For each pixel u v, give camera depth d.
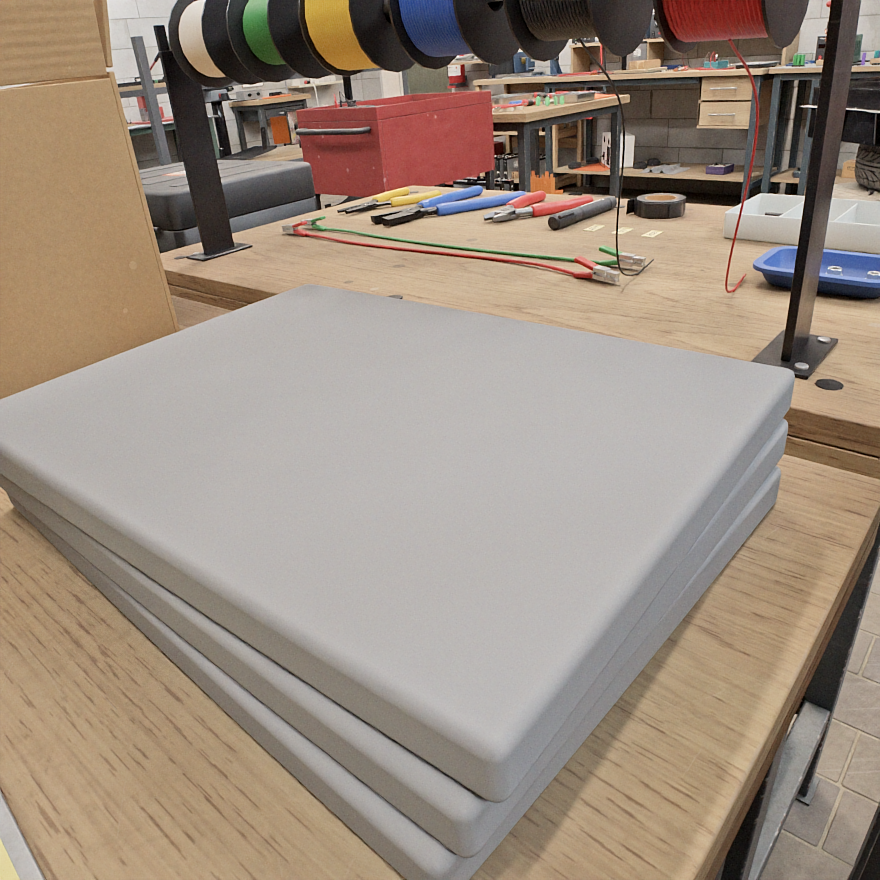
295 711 0.186
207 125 0.765
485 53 0.480
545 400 0.276
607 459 0.234
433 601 0.180
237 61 0.650
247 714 0.207
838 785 1.061
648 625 0.210
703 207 0.838
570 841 0.181
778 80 4.031
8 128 0.421
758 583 0.261
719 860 0.198
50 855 0.187
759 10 0.352
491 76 5.901
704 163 5.038
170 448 0.265
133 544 0.221
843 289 0.522
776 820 0.820
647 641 0.221
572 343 0.326
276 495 0.230
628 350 0.314
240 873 0.180
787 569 0.266
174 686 0.239
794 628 0.240
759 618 0.245
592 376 0.292
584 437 0.248
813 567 0.266
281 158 3.788
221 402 0.299
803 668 0.229
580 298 0.569
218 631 0.205
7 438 0.284
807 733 0.921
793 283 0.404
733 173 4.595
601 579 0.182
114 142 0.473
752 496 0.272
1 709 0.234
